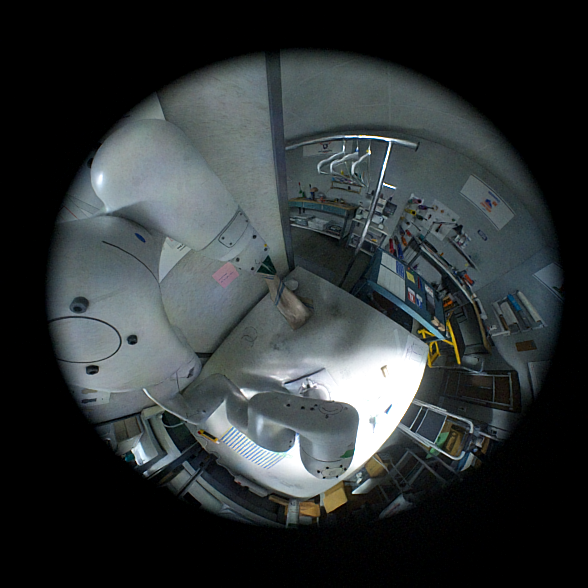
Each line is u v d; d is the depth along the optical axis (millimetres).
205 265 185
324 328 411
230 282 295
